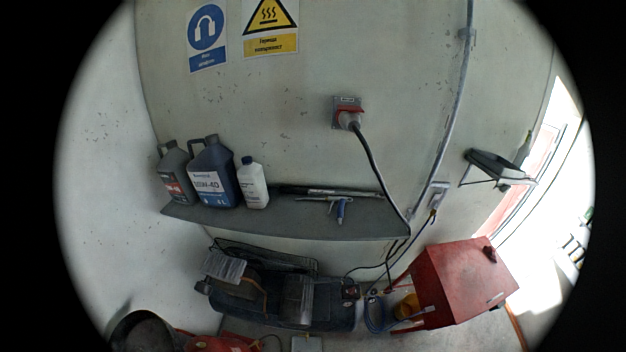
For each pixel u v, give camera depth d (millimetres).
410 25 280
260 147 554
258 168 480
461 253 687
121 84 239
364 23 297
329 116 482
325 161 583
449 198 675
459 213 749
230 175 481
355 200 601
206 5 221
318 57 370
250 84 416
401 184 633
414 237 880
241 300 712
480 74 317
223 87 413
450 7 204
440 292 546
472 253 668
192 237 801
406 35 302
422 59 340
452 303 454
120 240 298
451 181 610
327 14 287
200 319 669
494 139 454
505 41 198
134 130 371
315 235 451
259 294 768
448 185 562
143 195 454
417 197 675
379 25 296
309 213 532
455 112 385
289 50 355
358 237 446
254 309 679
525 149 379
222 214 496
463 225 827
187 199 493
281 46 346
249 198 504
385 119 476
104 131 222
